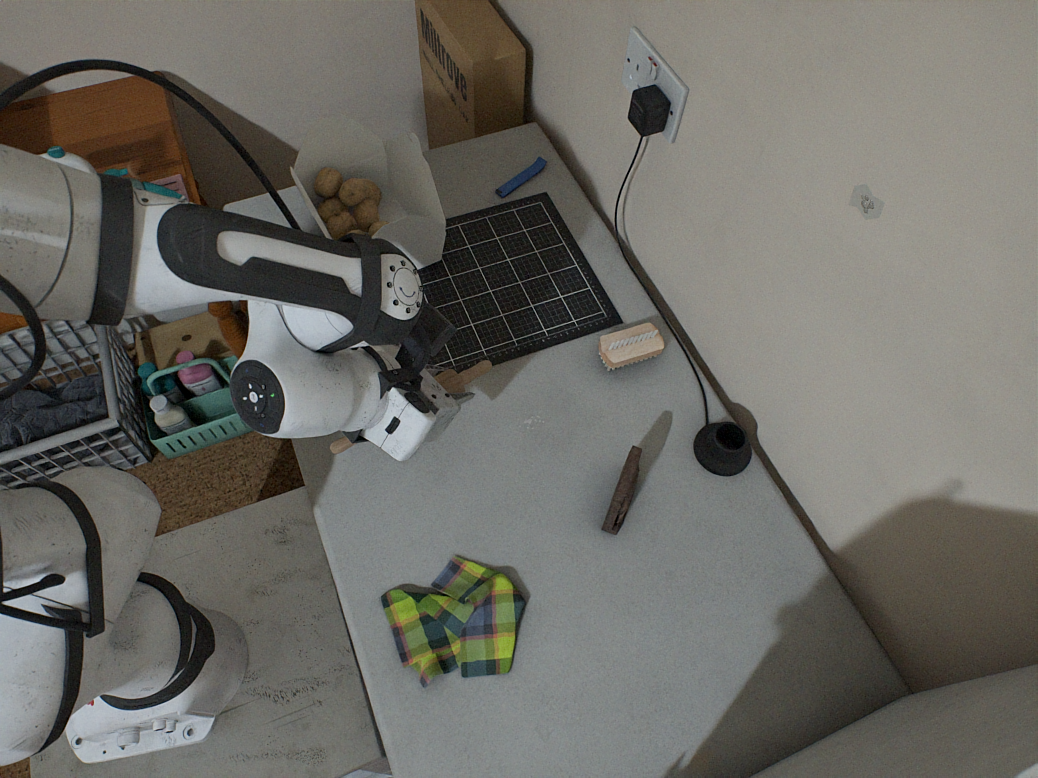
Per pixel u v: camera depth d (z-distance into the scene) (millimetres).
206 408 1748
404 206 1172
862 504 836
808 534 915
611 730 786
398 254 647
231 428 1717
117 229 471
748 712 800
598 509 920
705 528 911
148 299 502
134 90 1304
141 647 677
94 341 1835
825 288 771
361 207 1119
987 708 527
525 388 1011
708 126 870
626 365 1034
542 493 929
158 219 490
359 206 1122
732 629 847
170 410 1615
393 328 640
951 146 573
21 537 528
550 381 1018
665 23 881
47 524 553
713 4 785
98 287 474
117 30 1274
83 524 579
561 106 1255
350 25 1444
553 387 1013
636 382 1021
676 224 1021
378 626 836
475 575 865
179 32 1320
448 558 881
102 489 614
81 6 1219
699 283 1016
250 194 1685
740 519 919
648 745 780
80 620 575
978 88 535
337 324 634
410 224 984
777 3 696
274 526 993
